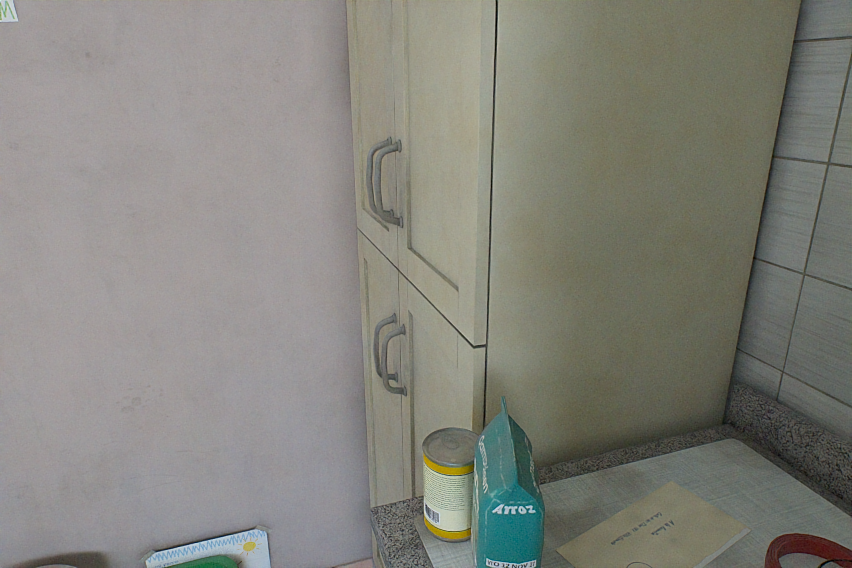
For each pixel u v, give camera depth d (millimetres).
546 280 749
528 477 545
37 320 1227
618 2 662
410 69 885
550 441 839
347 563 1696
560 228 731
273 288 1371
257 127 1249
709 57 724
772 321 853
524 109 666
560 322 778
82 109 1136
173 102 1183
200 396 1396
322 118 1287
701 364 890
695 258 819
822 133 750
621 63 687
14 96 1094
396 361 1148
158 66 1154
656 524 704
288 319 1407
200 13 1149
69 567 1339
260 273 1350
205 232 1282
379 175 956
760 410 852
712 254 827
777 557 630
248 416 1452
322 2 1214
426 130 847
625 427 879
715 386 916
